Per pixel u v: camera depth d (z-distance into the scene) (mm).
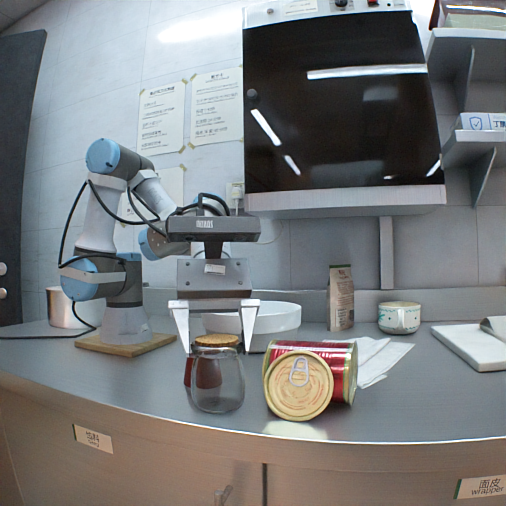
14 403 515
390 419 360
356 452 316
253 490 370
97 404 421
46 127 1454
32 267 1447
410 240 960
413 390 438
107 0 1383
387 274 952
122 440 431
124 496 433
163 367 597
